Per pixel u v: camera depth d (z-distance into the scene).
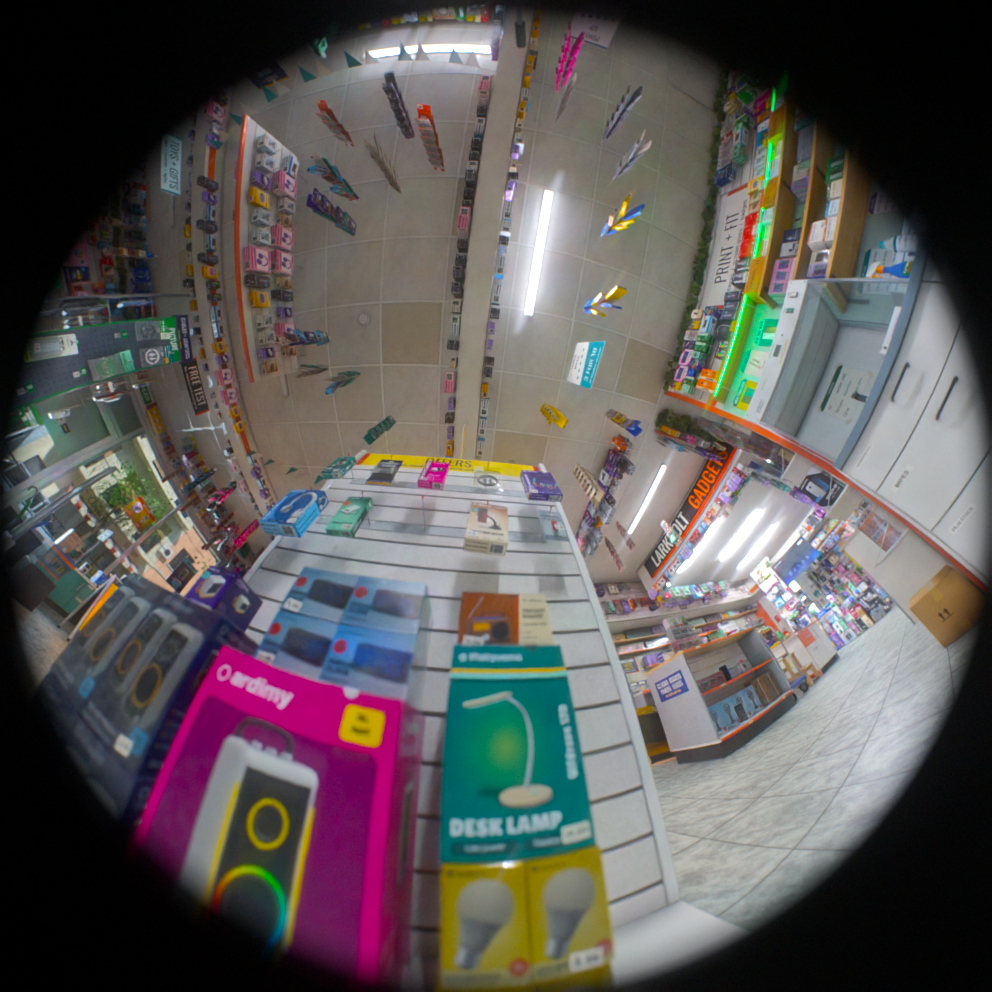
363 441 2.375
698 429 2.251
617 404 2.233
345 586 0.355
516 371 2.046
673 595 3.436
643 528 3.327
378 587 0.368
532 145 0.769
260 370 1.251
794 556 2.740
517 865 0.089
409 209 1.104
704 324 1.336
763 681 1.187
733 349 1.143
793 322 0.504
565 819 0.130
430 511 0.921
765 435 1.070
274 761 0.109
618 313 1.693
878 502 0.377
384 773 0.139
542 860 0.093
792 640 1.516
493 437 2.434
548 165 0.890
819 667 1.077
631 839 0.174
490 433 2.410
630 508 3.078
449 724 0.216
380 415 2.223
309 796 0.097
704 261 1.185
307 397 2.009
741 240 0.783
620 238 1.264
